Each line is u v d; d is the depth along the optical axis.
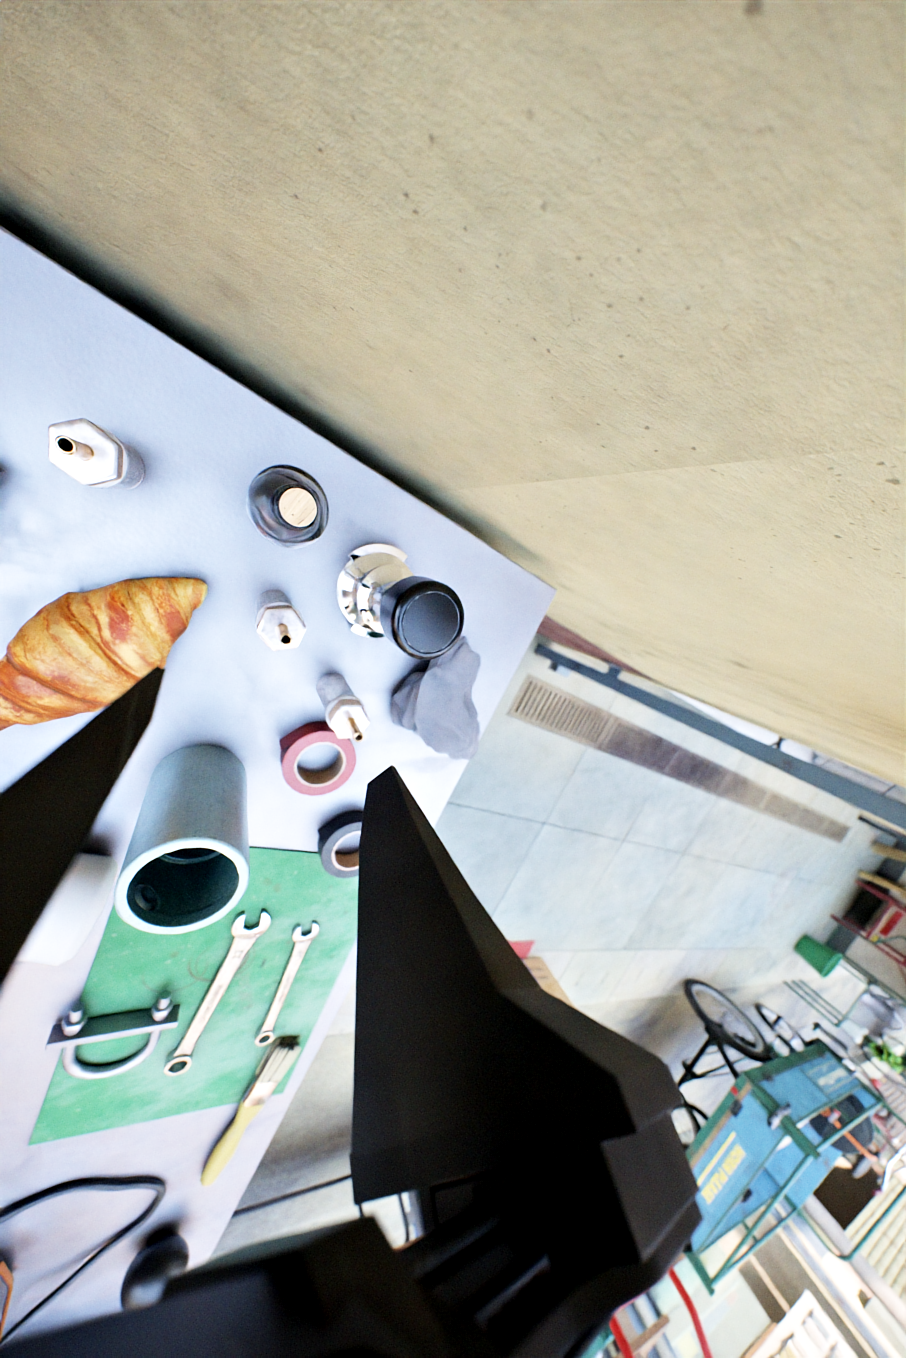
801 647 0.270
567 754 1.630
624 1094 0.062
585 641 0.885
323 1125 1.787
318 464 0.268
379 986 0.093
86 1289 0.431
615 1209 0.057
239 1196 0.482
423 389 0.185
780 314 0.085
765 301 0.084
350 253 0.127
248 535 0.265
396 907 0.097
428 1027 0.083
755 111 0.060
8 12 0.104
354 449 0.330
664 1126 0.075
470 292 0.119
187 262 0.178
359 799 0.366
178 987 0.353
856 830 3.329
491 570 0.344
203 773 0.264
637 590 0.327
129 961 0.327
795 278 0.078
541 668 1.429
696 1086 3.913
